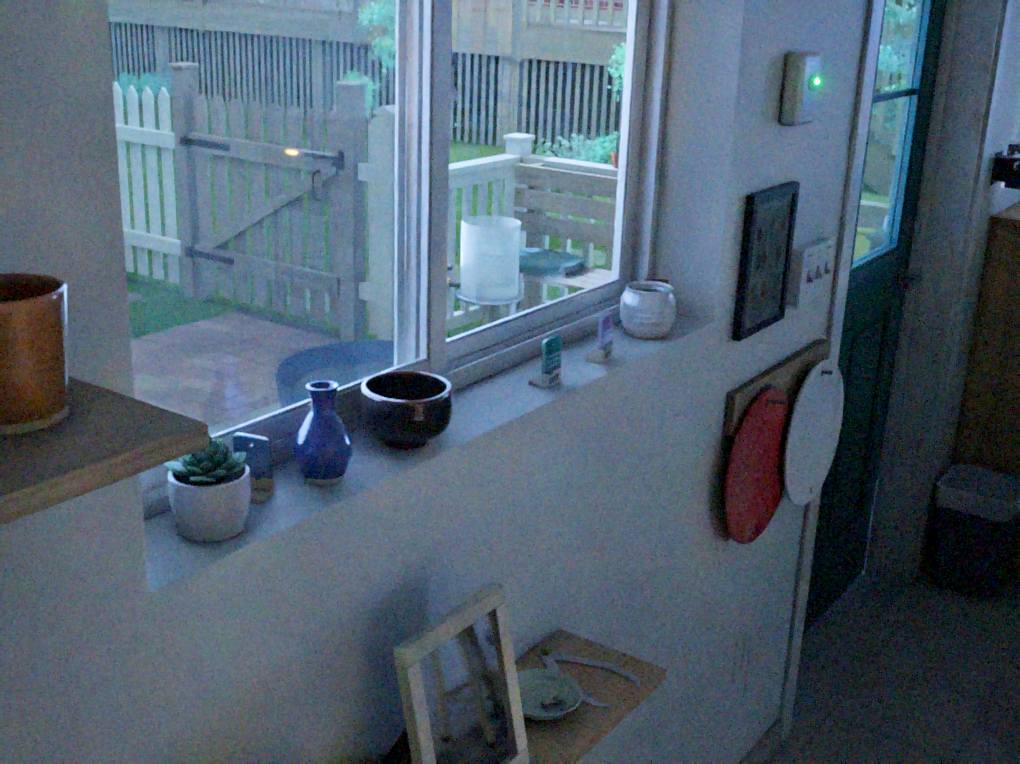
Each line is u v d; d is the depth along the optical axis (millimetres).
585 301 2028
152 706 1185
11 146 934
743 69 1973
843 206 2497
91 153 994
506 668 1490
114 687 1140
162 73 1252
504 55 10709
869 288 3208
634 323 1973
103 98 992
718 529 2316
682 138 2046
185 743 1235
